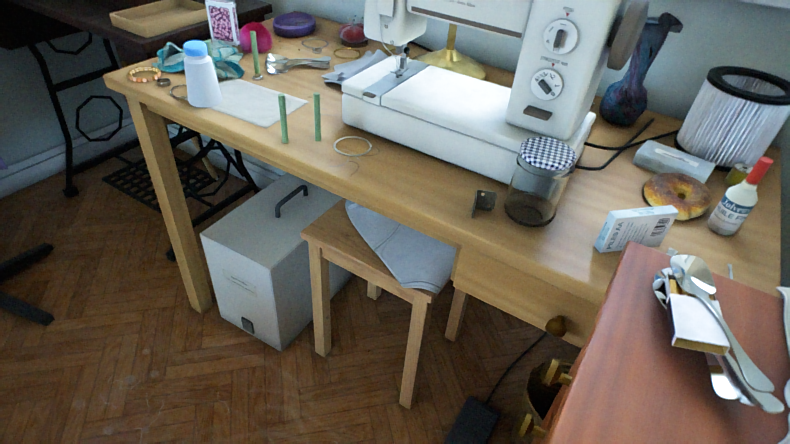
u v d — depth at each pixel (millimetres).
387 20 776
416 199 734
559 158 629
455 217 706
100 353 1341
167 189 1168
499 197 750
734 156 834
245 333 1421
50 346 1349
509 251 659
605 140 911
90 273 1562
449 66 1050
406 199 732
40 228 1708
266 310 1284
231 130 857
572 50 641
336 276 1509
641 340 415
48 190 1873
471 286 751
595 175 815
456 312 1362
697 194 744
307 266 1318
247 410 1240
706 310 405
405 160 815
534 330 1494
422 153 836
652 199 748
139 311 1459
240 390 1282
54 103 1673
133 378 1289
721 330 387
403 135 824
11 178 1822
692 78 961
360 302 1538
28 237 1670
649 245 677
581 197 764
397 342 1429
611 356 400
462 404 1290
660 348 410
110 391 1258
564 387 584
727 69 851
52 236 1681
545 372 472
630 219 632
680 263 444
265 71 1056
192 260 1337
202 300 1440
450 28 1038
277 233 1262
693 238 702
